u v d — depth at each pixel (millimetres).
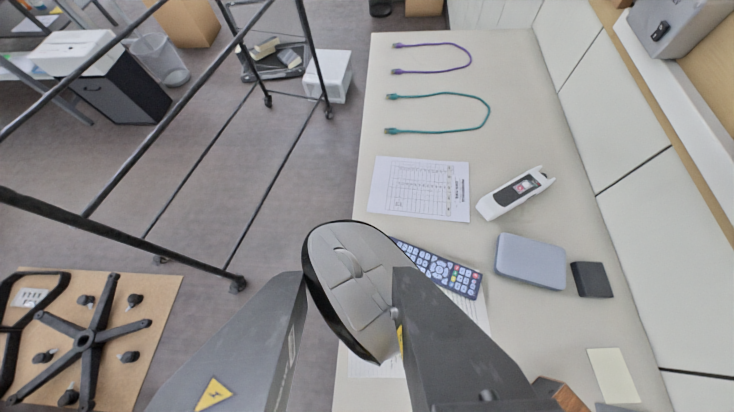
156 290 1324
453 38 788
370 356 115
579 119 581
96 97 1679
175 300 1300
